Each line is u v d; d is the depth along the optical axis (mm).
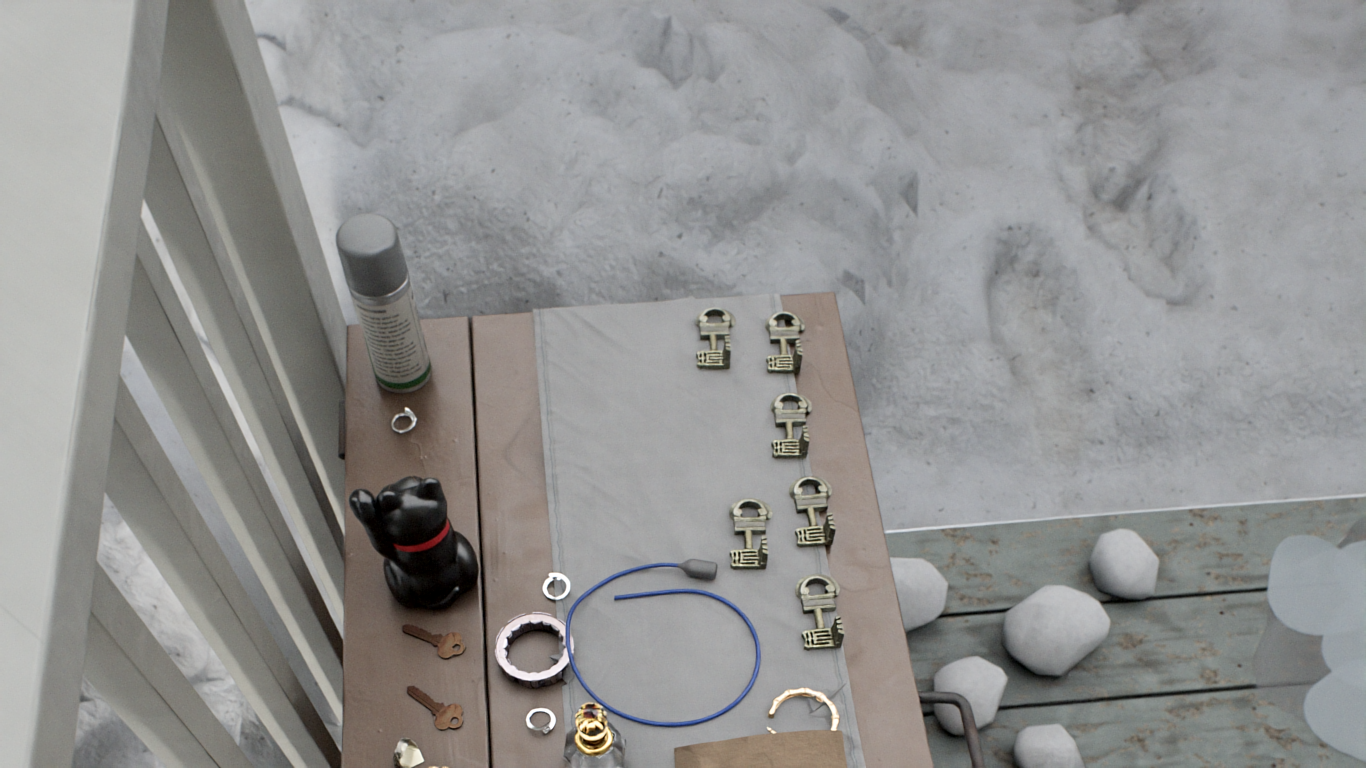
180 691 708
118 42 604
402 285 945
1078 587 1569
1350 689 1503
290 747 1024
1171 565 1584
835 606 941
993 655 1526
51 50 601
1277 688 1507
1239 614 1553
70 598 481
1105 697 1503
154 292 724
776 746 876
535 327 1068
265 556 978
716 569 951
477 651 933
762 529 972
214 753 758
